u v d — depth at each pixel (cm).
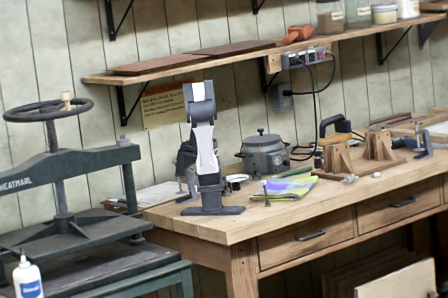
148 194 371.8
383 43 452.1
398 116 449.7
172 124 391.8
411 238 460.8
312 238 340.6
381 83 453.5
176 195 365.8
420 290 398.7
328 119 404.5
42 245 319.5
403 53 459.9
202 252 339.7
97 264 330.6
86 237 321.6
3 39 348.5
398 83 459.7
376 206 361.9
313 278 440.6
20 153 356.3
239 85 408.4
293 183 360.4
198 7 393.8
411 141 390.1
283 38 409.5
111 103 375.7
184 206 352.5
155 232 359.9
